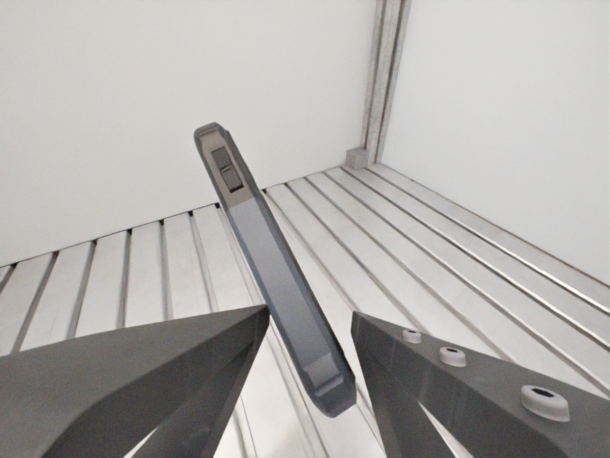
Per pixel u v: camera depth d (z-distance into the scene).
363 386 0.198
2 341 0.235
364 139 0.495
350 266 0.299
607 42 0.212
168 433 0.050
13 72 0.227
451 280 0.279
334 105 0.427
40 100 0.246
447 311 0.249
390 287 0.273
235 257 0.317
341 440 0.172
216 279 0.288
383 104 0.445
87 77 0.253
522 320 0.239
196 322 0.055
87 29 0.234
